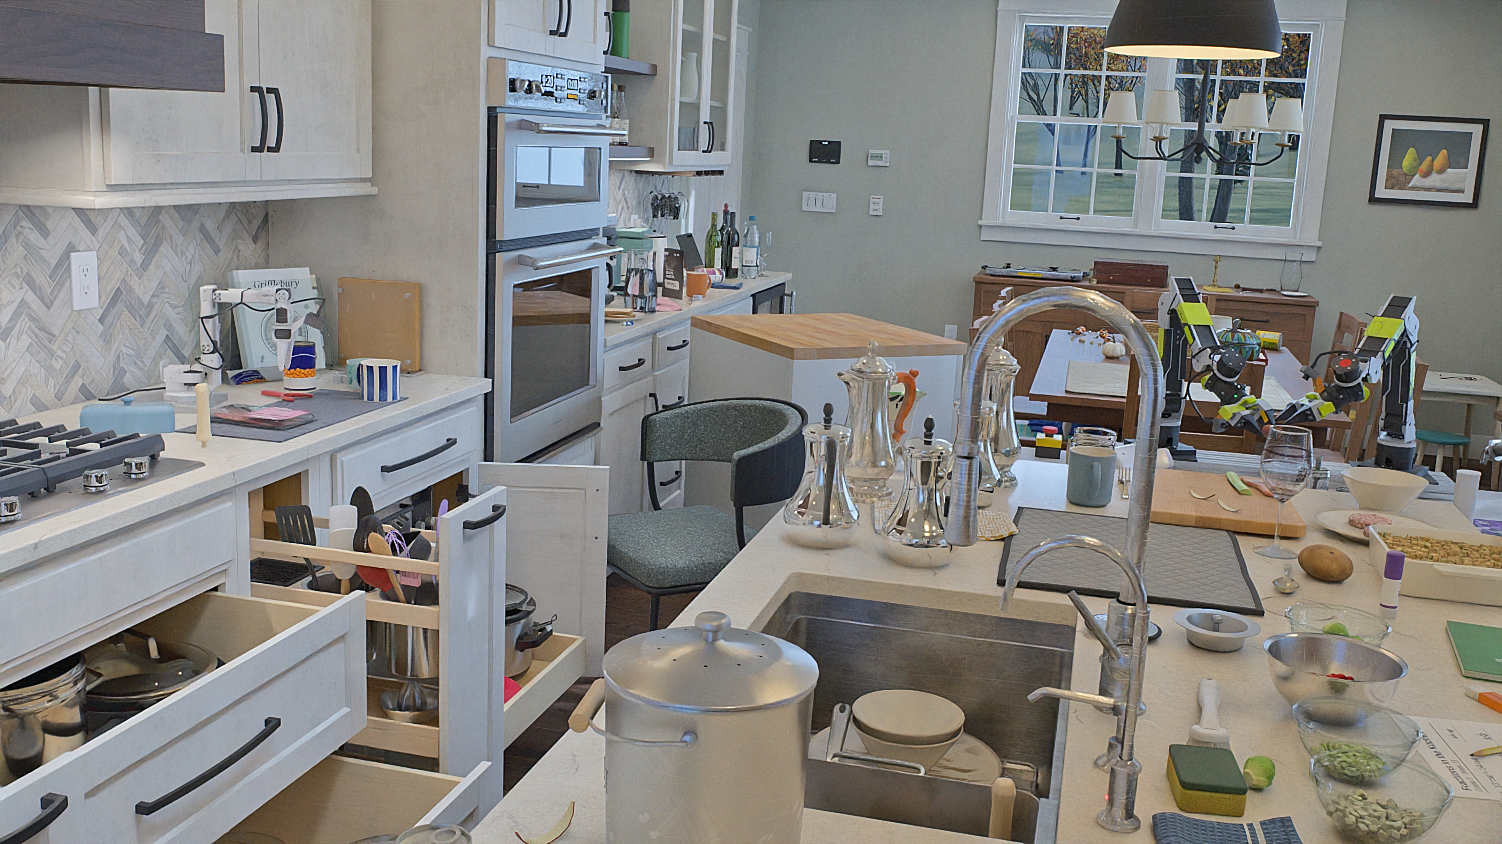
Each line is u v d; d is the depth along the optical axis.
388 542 2.784
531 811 1.312
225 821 2.176
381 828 2.588
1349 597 2.087
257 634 2.580
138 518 2.280
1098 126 7.998
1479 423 7.704
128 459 2.395
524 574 3.640
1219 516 2.409
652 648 1.166
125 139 2.633
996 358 2.643
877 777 1.595
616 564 3.699
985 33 8.000
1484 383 7.154
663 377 5.055
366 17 3.427
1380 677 1.643
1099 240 8.031
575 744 1.461
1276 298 7.390
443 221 3.529
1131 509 1.576
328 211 3.606
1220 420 3.450
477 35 3.416
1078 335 6.223
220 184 2.963
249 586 2.679
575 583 3.653
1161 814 1.338
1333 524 2.473
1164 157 5.069
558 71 3.794
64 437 2.519
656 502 4.043
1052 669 2.023
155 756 2.005
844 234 8.418
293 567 2.841
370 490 3.058
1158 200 7.980
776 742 1.118
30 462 2.296
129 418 2.758
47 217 2.884
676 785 1.108
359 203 3.579
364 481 3.029
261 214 3.619
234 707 2.187
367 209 3.576
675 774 1.106
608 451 4.579
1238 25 2.049
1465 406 7.707
